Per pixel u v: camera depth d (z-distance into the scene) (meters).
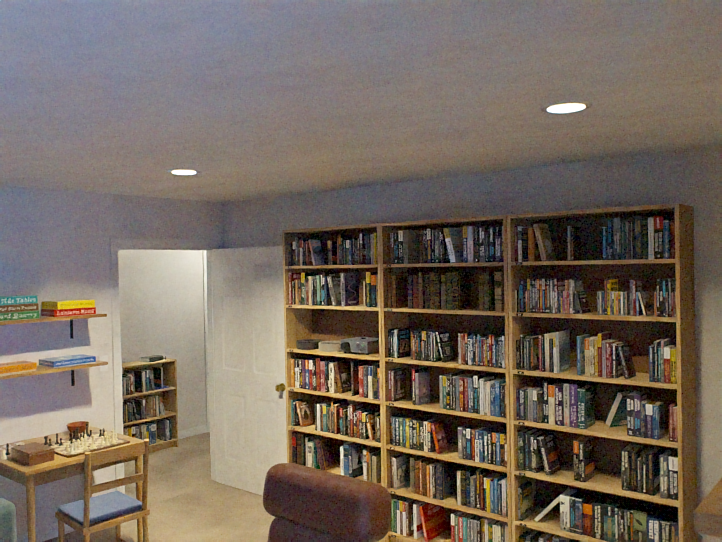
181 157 3.426
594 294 3.792
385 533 2.520
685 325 3.320
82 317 4.548
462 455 4.073
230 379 5.615
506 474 4.020
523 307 3.794
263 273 5.332
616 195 3.713
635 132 2.984
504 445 3.887
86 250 4.868
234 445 5.606
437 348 4.194
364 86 2.124
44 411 4.623
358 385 4.654
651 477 3.375
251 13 1.493
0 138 2.845
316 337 5.169
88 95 2.170
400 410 4.532
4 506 3.572
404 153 3.434
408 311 4.266
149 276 7.005
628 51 1.818
